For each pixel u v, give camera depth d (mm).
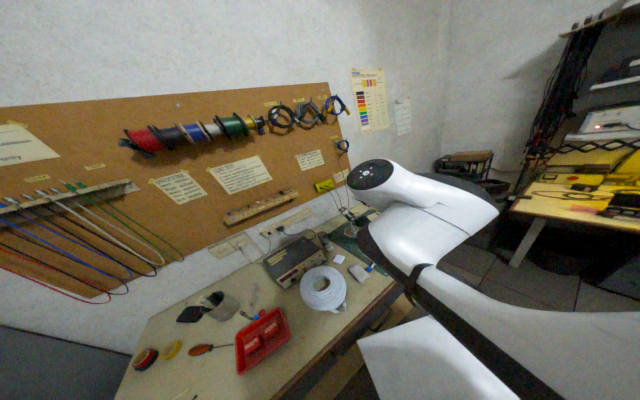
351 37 730
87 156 422
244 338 474
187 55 474
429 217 171
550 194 910
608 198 774
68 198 398
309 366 382
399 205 202
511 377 60
